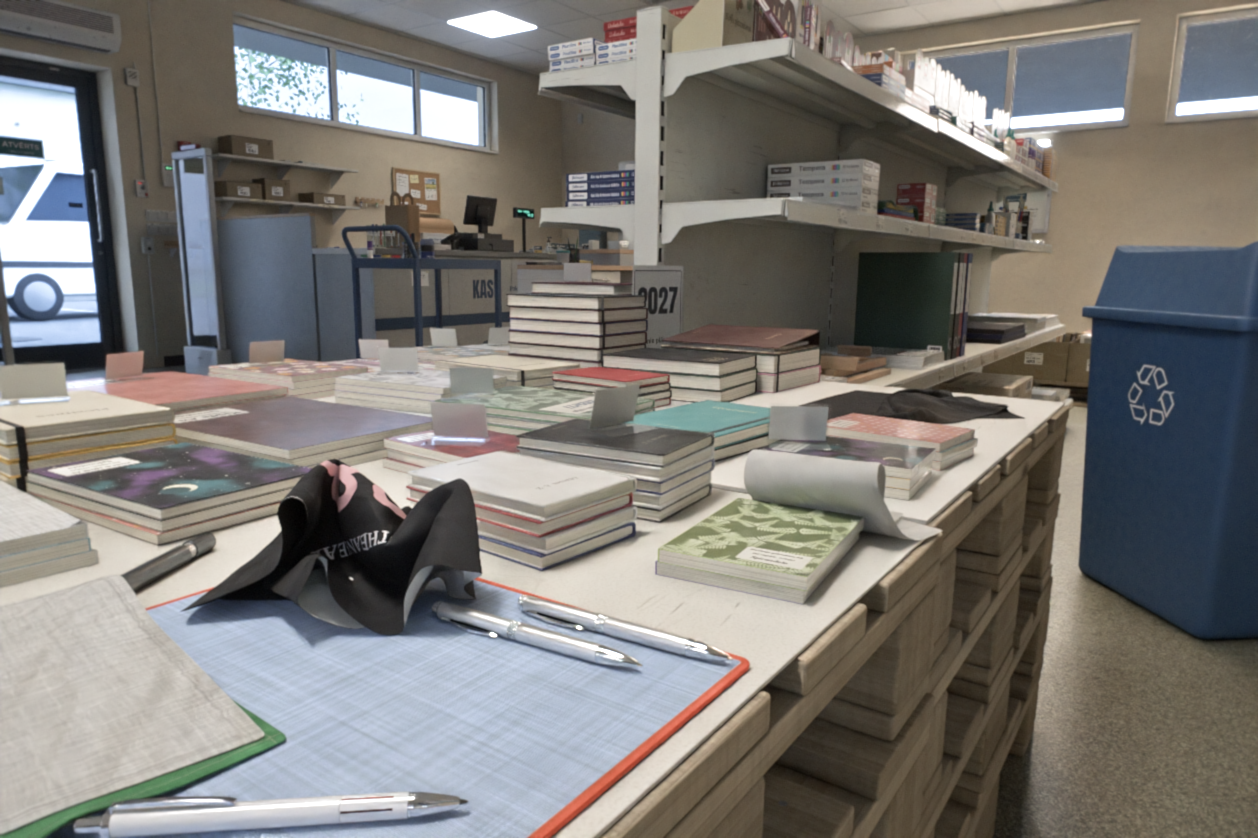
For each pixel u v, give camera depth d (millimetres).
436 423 868
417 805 312
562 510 593
